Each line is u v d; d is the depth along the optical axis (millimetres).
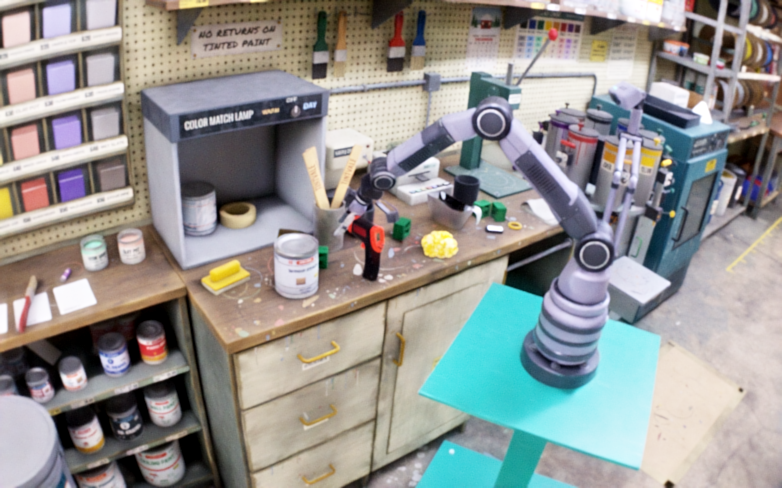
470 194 1884
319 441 1609
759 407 2320
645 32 2890
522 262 1896
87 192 1461
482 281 1730
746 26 2836
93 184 1445
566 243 2039
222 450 1667
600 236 1142
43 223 1384
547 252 1973
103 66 1293
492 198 2004
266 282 1442
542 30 2345
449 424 2052
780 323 2988
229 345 1228
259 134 1736
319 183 1511
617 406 1236
